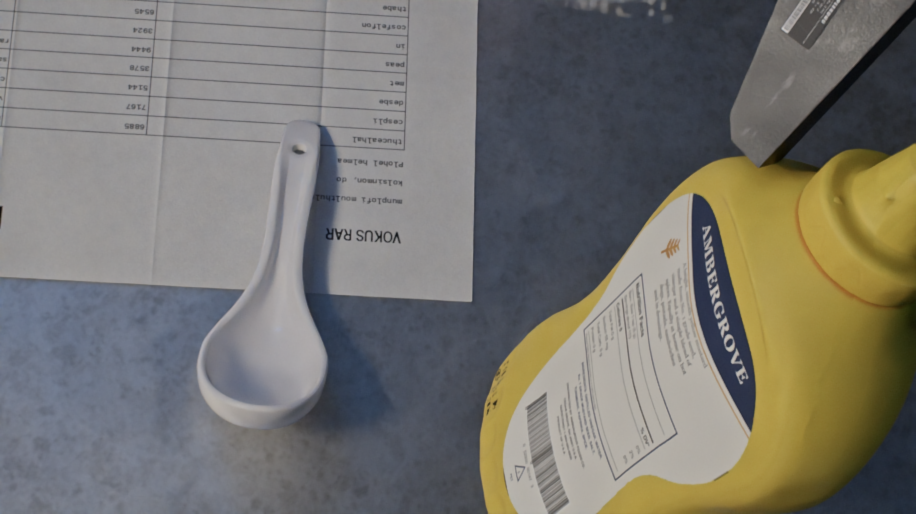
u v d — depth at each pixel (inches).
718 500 22.69
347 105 33.31
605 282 24.52
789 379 21.55
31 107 32.81
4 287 31.69
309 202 32.01
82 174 32.46
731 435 22.30
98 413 31.08
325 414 31.39
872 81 34.35
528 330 32.18
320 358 30.81
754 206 22.03
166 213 32.34
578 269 32.64
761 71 21.96
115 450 30.89
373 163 32.97
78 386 31.21
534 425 25.21
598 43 34.17
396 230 32.57
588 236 32.86
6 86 32.90
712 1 34.65
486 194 32.98
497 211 32.88
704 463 22.65
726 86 34.08
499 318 32.21
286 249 31.83
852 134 33.95
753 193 22.19
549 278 32.54
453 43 33.89
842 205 21.30
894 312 21.70
